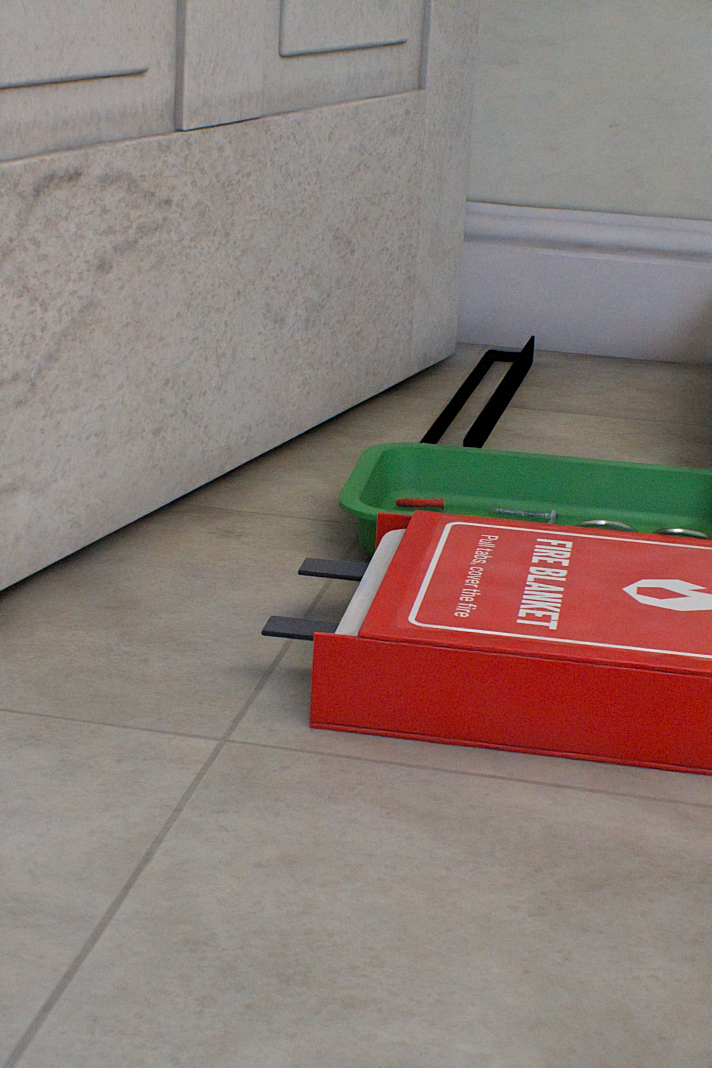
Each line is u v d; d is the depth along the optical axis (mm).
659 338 1635
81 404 1043
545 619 883
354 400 1405
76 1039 630
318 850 763
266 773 828
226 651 960
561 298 1643
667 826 799
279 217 1232
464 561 955
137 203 1060
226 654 956
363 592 927
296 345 1292
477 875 750
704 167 1602
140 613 1004
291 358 1288
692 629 880
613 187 1622
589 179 1625
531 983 677
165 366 1125
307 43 1230
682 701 840
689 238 1607
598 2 1579
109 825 775
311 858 757
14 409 982
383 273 1413
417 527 1005
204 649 961
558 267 1635
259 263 1217
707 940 712
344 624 886
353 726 872
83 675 921
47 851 751
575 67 1599
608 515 1198
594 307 1639
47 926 697
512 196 1643
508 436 1380
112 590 1035
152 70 1064
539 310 1650
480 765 847
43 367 1000
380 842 773
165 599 1026
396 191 1408
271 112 1210
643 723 846
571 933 711
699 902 739
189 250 1127
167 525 1146
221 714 886
